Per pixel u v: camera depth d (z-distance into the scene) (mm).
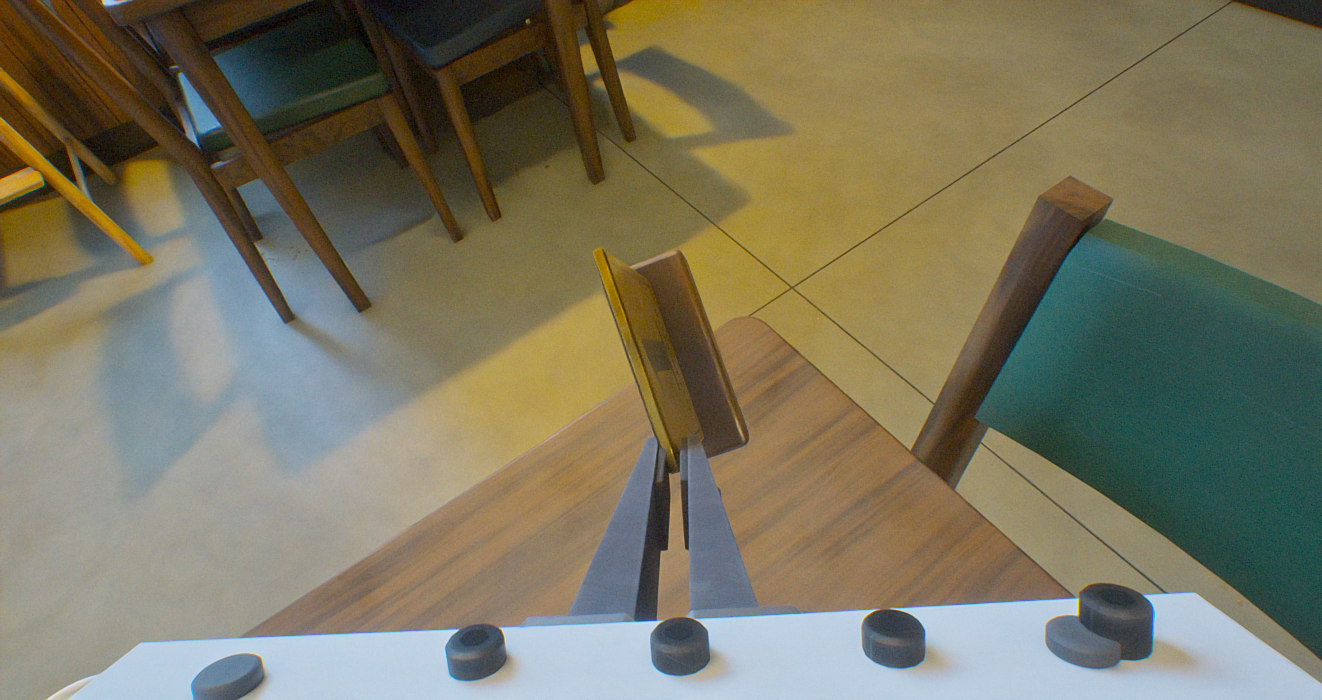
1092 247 354
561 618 91
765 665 64
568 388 1386
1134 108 1718
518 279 1595
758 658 65
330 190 1902
